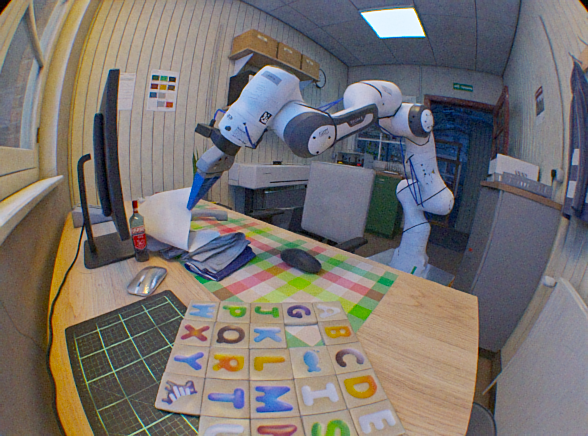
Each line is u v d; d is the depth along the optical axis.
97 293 0.327
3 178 0.190
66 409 0.097
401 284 0.491
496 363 0.791
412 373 0.249
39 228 0.330
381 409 0.190
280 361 0.266
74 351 0.184
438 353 0.278
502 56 1.238
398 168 2.894
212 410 0.178
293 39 2.110
